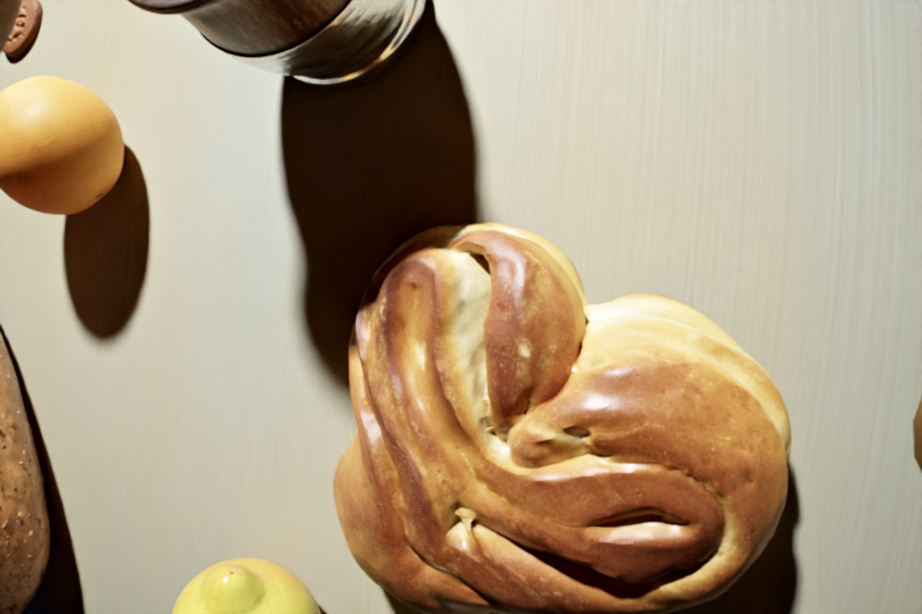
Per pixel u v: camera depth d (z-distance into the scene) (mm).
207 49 282
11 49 337
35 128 241
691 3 202
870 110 178
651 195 205
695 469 151
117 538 288
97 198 281
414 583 185
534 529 165
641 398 157
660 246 203
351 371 215
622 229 208
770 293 188
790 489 181
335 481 216
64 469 305
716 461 150
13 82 342
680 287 200
